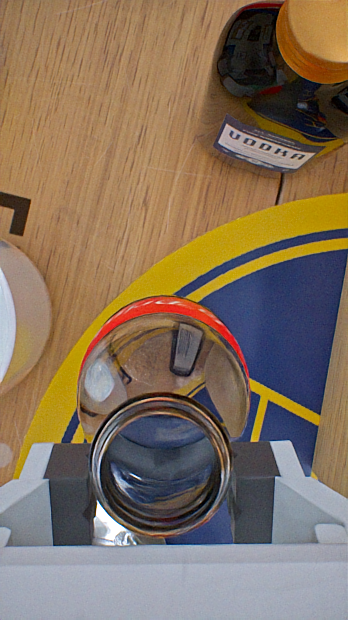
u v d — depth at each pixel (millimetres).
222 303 315
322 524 112
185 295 314
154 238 313
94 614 83
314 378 317
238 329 315
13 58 309
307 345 316
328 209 315
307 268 315
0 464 314
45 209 311
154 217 313
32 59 309
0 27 308
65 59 309
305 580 88
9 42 308
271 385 316
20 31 308
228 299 315
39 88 309
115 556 94
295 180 314
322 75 184
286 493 126
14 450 314
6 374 225
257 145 258
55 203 311
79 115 310
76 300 313
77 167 311
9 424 313
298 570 90
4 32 308
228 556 94
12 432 314
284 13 180
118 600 85
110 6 309
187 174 313
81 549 96
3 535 109
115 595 86
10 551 95
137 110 311
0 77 309
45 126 310
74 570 90
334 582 88
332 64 175
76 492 130
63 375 313
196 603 84
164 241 313
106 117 311
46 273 312
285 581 88
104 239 312
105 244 312
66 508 131
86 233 312
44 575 89
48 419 314
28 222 311
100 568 91
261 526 133
